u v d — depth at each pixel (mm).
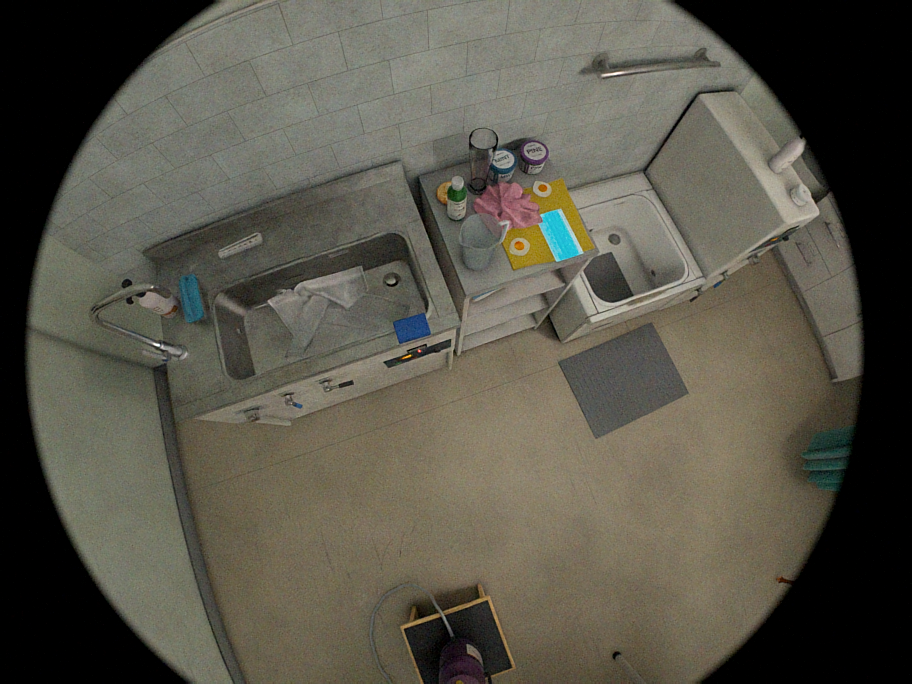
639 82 1088
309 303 1234
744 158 1122
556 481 1789
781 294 2024
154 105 667
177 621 1355
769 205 1097
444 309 1056
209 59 633
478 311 1385
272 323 1239
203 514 1754
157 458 1664
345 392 1612
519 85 982
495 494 1777
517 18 777
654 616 1620
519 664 1581
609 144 1380
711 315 1992
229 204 1035
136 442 1561
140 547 1349
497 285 1119
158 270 1098
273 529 1740
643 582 1663
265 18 602
